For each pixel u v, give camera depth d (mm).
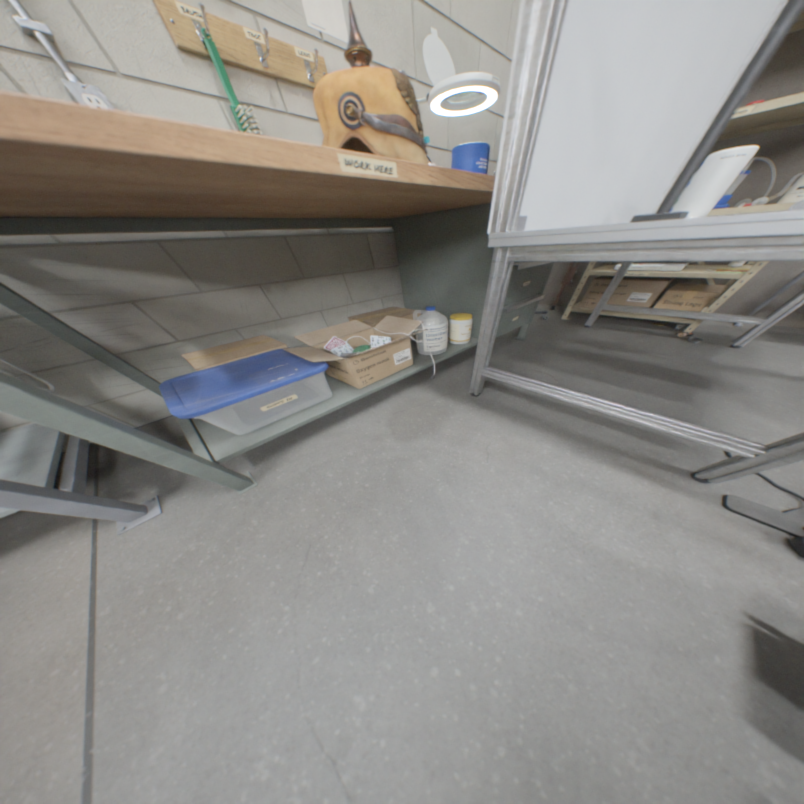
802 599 418
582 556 492
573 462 694
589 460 696
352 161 373
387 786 296
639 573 463
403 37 800
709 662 364
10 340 647
